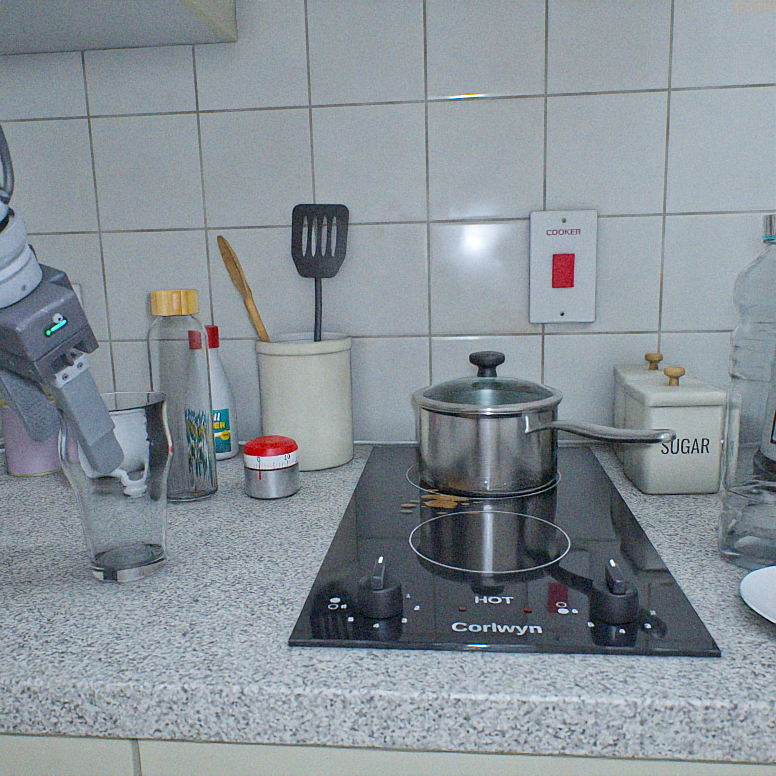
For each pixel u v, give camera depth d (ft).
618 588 1.693
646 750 1.473
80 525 2.492
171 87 3.228
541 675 1.549
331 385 3.004
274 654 1.659
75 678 1.585
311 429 2.998
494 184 3.175
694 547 2.175
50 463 3.097
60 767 1.707
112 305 3.438
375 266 3.288
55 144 3.323
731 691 1.476
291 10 3.122
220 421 3.193
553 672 1.559
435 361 3.342
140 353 3.468
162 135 3.271
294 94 3.185
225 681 1.559
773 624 1.728
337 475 2.969
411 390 3.377
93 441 1.783
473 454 2.576
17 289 1.560
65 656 1.674
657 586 1.892
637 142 3.089
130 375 3.493
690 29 2.991
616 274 3.196
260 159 3.249
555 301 3.215
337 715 1.525
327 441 3.031
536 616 1.756
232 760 1.660
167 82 3.226
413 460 3.080
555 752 1.493
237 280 3.055
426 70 3.116
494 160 3.157
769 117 3.024
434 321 3.309
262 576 2.060
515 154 3.144
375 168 3.210
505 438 2.554
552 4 3.022
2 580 2.081
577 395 3.310
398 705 1.507
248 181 3.272
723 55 2.997
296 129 3.211
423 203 3.218
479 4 3.048
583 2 3.010
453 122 3.144
